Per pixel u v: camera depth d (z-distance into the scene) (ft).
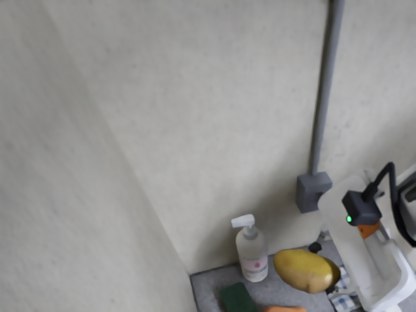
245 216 1.655
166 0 0.889
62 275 0.476
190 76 1.084
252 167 1.548
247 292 1.980
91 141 0.846
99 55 0.938
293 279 1.190
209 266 2.176
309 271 1.164
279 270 1.220
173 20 0.934
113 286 0.673
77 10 0.837
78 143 0.736
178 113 1.178
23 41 0.604
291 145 1.523
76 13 0.842
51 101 0.651
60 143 0.629
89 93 0.987
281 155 1.553
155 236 1.351
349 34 1.169
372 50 1.259
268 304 2.065
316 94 1.334
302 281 1.182
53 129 0.616
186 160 1.368
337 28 1.092
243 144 1.410
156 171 1.358
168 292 1.251
